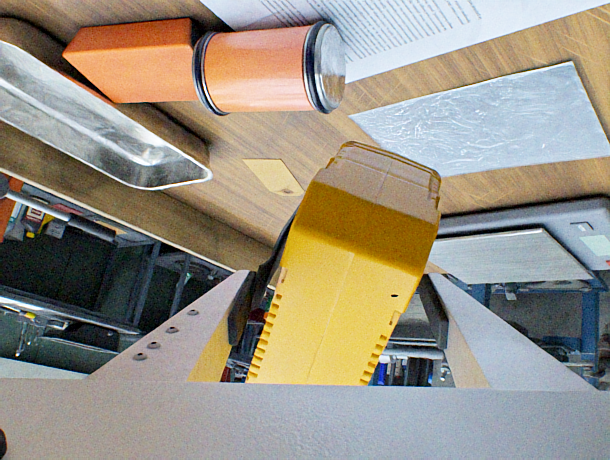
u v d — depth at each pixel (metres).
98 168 0.598
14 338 3.340
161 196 0.719
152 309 4.109
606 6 0.314
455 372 0.117
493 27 0.343
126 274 3.961
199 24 0.390
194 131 0.545
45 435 0.057
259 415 0.061
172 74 0.409
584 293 2.490
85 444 0.056
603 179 0.496
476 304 0.129
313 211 0.122
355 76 0.414
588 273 0.643
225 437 0.057
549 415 0.061
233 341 0.128
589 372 1.958
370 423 0.059
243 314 0.136
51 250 3.553
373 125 0.476
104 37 0.402
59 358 3.544
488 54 0.368
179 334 0.111
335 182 0.127
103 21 0.405
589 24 0.328
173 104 0.502
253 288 0.146
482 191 0.560
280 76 0.347
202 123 0.527
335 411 0.061
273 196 0.670
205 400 0.063
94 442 0.056
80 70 0.427
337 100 0.370
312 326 0.133
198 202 0.736
